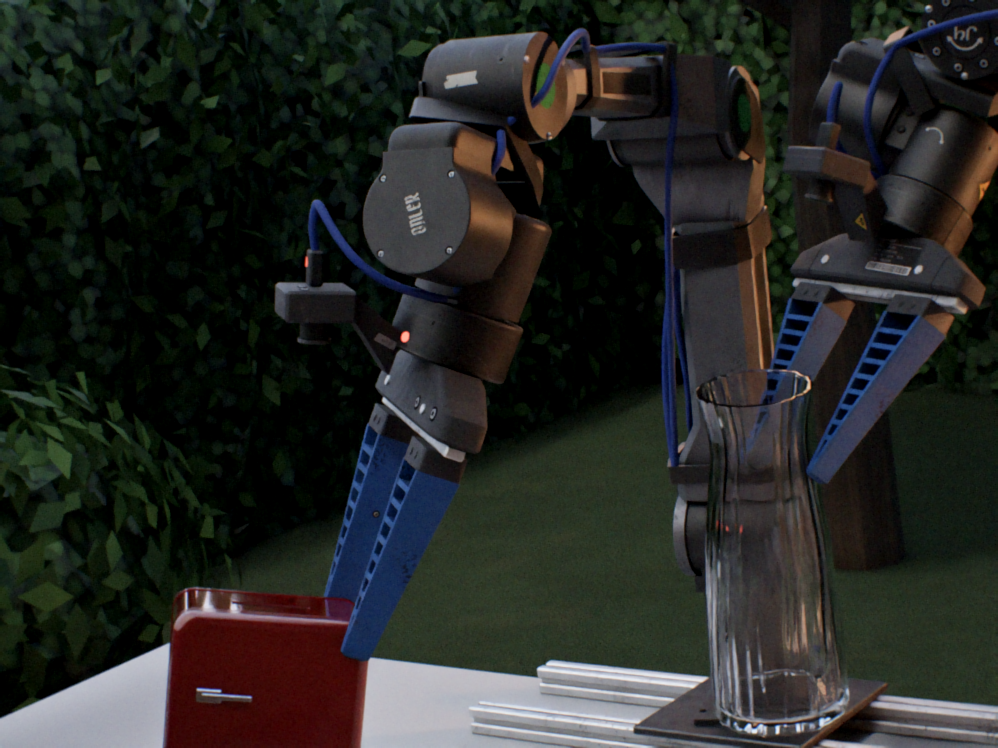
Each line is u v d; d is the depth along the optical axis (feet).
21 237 15.108
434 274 3.562
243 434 16.771
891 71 4.379
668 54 4.309
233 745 3.744
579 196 20.665
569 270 20.441
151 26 16.334
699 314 4.797
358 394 18.026
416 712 5.476
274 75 17.555
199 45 16.810
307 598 3.911
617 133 4.498
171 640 3.750
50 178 15.322
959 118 4.334
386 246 3.573
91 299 15.374
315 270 3.732
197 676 3.720
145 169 16.176
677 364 21.154
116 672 6.036
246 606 3.802
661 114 4.350
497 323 3.724
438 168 3.547
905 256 4.274
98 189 15.608
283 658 3.737
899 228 4.295
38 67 15.548
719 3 20.040
